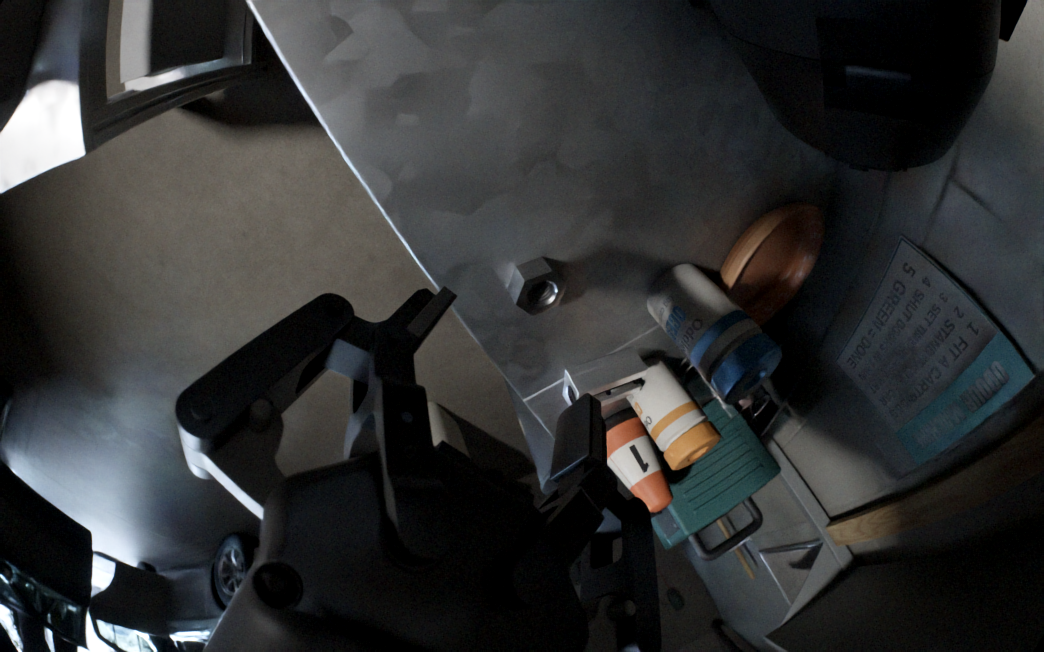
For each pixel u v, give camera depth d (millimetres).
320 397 1436
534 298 228
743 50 108
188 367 1055
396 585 53
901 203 224
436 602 55
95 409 894
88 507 1188
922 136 69
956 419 202
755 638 1730
